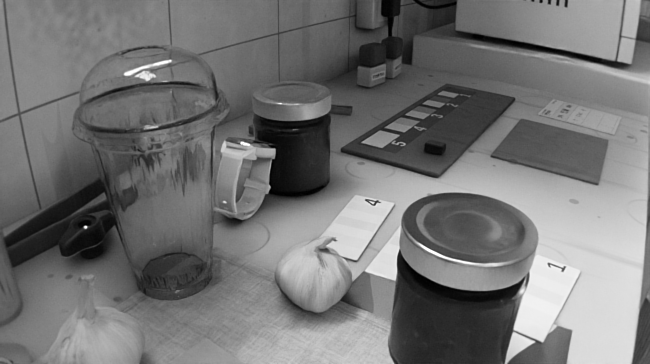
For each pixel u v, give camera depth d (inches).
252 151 16.77
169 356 11.77
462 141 24.00
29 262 14.93
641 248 16.18
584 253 16.02
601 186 20.52
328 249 13.34
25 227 15.25
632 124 28.13
